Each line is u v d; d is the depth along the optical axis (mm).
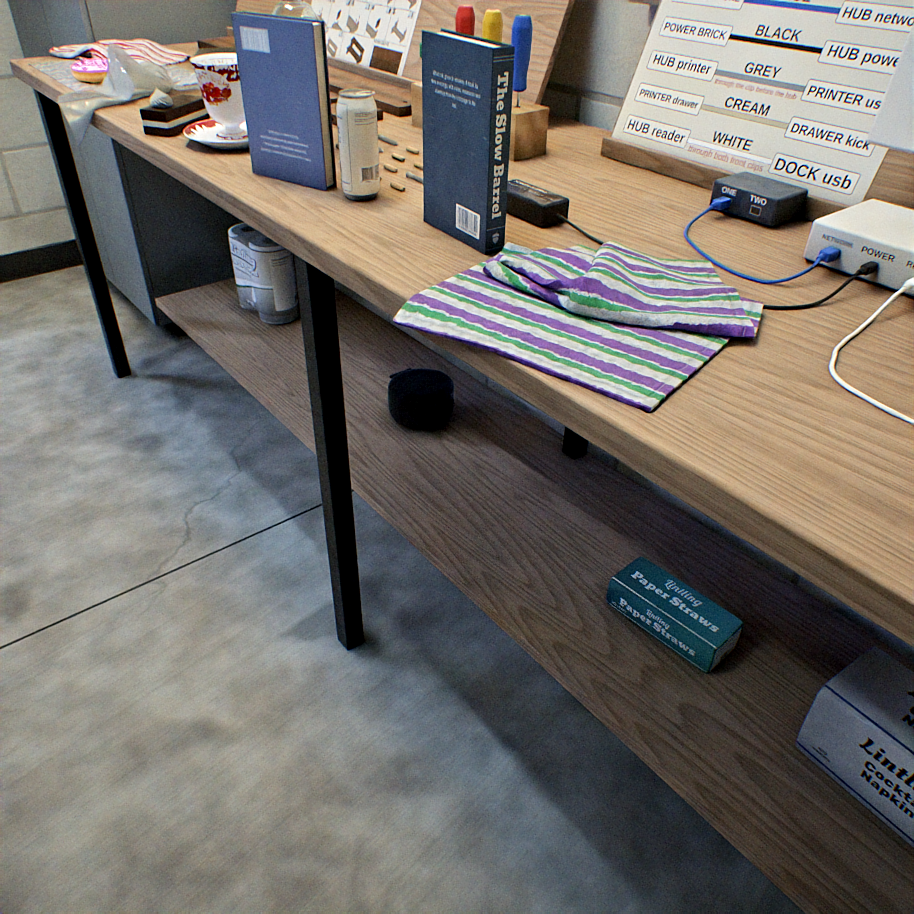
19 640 1530
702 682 1226
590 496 1596
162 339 2538
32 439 2078
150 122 1310
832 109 1001
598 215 1029
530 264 823
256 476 1960
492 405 1871
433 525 1518
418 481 1629
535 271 812
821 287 852
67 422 2144
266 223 1028
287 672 1475
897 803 1014
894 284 836
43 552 1730
